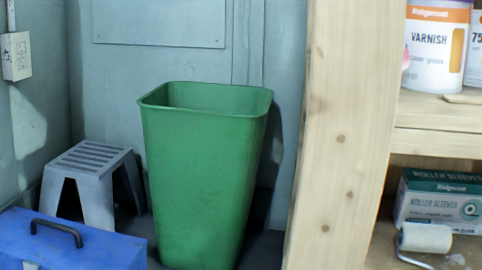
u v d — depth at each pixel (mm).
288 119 952
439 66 434
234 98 942
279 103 955
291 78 932
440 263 573
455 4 412
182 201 823
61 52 1161
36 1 1036
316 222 383
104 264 736
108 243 806
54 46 1127
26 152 1038
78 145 1117
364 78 339
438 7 423
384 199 828
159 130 800
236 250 821
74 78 1202
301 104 896
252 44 953
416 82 458
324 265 386
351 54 341
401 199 708
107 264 735
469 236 628
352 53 340
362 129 348
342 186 365
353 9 333
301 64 915
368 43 332
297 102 935
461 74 436
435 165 781
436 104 396
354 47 339
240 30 964
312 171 376
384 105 335
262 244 958
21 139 1016
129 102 1137
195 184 798
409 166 811
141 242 810
